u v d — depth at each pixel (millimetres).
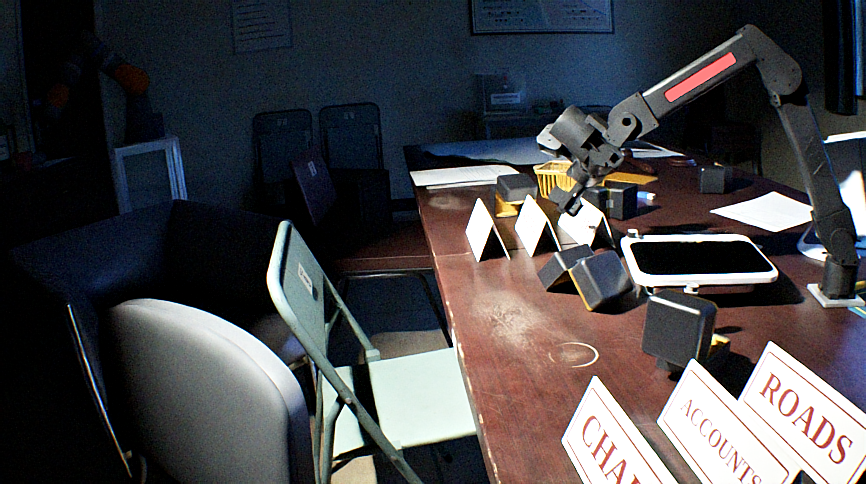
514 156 2075
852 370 541
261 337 1476
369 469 1521
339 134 4030
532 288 898
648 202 1352
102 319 793
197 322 704
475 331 770
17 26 2550
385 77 4016
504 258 1042
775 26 3556
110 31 3714
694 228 1128
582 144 836
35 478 1369
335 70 3972
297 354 1578
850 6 2635
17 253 1358
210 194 4148
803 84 658
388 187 3748
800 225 1086
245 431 619
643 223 1188
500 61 4045
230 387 630
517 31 3982
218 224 1616
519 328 768
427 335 2333
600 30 4018
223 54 3862
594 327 749
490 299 870
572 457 489
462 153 2204
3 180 2052
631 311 784
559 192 956
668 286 788
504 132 4199
